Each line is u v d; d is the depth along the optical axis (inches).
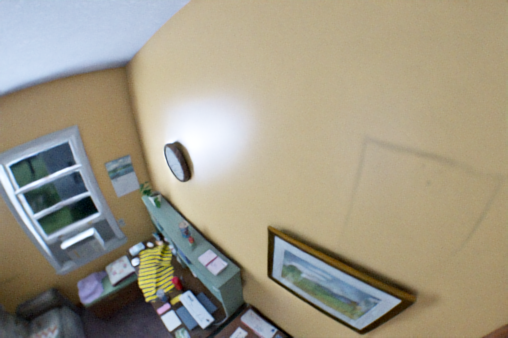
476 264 6.20
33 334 26.69
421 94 7.97
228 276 34.84
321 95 13.68
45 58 21.30
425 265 10.19
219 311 43.59
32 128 36.50
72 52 25.18
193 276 55.17
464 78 5.27
